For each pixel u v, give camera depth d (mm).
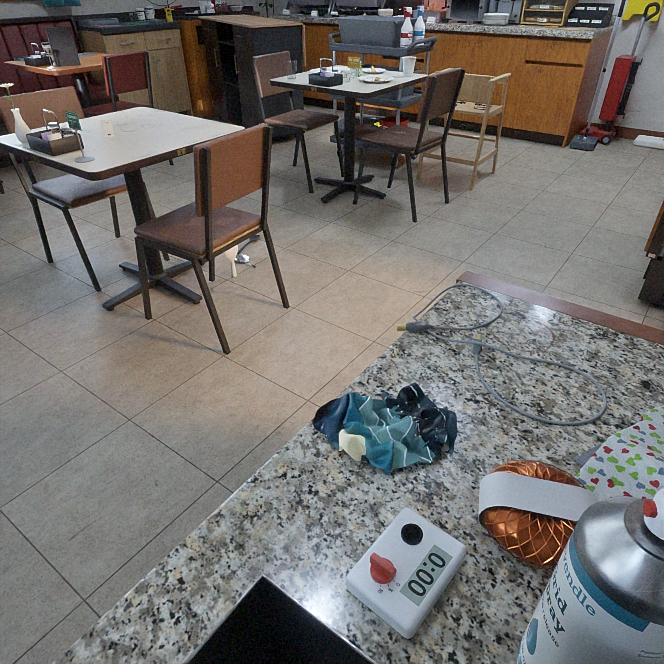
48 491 1551
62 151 1883
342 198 3547
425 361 623
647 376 599
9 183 3824
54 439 1724
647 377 598
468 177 3899
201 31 5059
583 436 522
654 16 4201
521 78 4466
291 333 2225
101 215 3314
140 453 1672
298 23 4201
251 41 4124
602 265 2728
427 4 5269
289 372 2008
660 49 4326
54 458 1656
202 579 401
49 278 2633
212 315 2015
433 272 2671
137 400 1880
